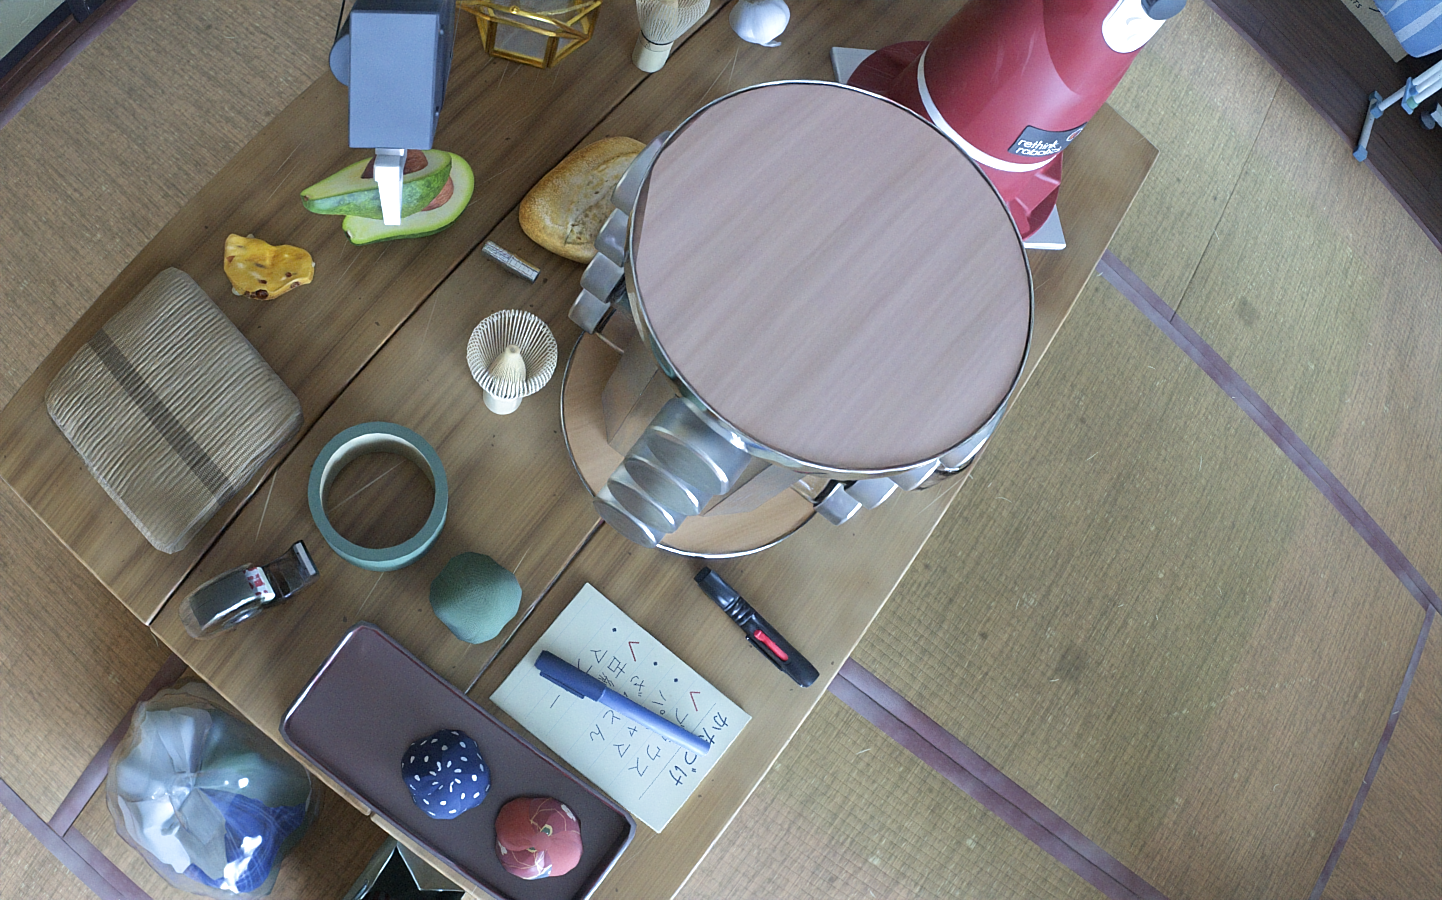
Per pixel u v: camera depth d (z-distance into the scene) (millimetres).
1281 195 1965
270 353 724
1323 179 2021
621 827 702
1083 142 947
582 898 660
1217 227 1887
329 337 737
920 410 508
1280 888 1593
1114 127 963
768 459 496
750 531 755
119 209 1399
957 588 1573
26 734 1200
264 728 664
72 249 1368
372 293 752
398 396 740
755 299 501
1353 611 1765
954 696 1532
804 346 501
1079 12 640
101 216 1390
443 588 684
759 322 498
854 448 495
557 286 787
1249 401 1804
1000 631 1573
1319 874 1620
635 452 570
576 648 725
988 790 1508
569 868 662
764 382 492
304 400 723
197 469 658
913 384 510
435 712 692
